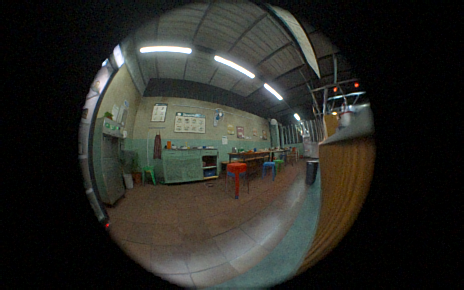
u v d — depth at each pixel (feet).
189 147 6.750
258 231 1.589
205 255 0.777
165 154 4.945
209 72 6.804
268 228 1.610
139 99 4.378
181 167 5.499
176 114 6.774
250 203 3.339
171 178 5.013
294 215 1.754
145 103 4.968
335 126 1.034
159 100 5.795
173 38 1.728
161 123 6.046
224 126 9.553
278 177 6.261
